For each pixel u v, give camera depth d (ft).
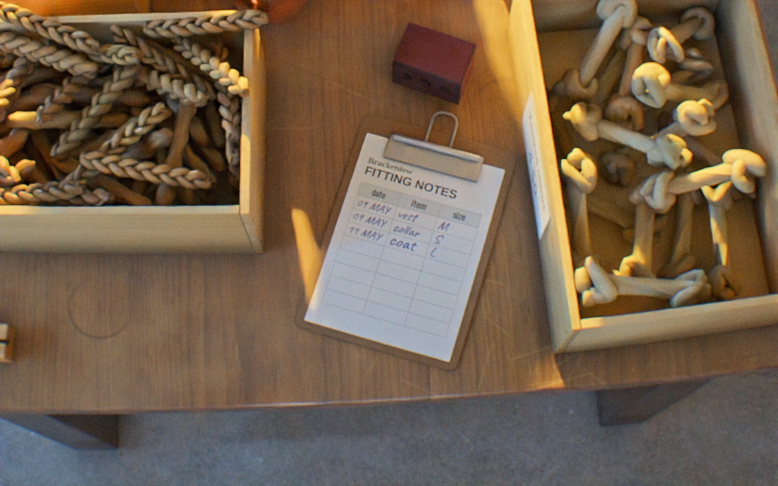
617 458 5.639
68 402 3.629
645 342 3.618
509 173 3.894
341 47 4.137
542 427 5.735
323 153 3.968
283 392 3.620
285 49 4.144
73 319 3.751
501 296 3.722
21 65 3.741
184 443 5.786
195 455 5.756
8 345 3.657
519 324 3.679
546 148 3.520
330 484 5.664
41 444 5.804
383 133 3.978
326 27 4.174
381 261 3.782
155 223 3.519
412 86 4.034
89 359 3.690
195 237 3.656
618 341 3.541
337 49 4.134
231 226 3.544
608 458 5.642
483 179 3.887
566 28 4.083
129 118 3.746
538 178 3.660
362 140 3.971
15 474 5.735
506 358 3.633
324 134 3.998
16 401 3.635
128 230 3.591
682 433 5.671
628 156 3.758
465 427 5.759
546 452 5.677
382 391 3.607
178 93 3.615
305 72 4.102
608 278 3.305
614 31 3.799
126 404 3.621
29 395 3.643
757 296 3.645
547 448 5.686
